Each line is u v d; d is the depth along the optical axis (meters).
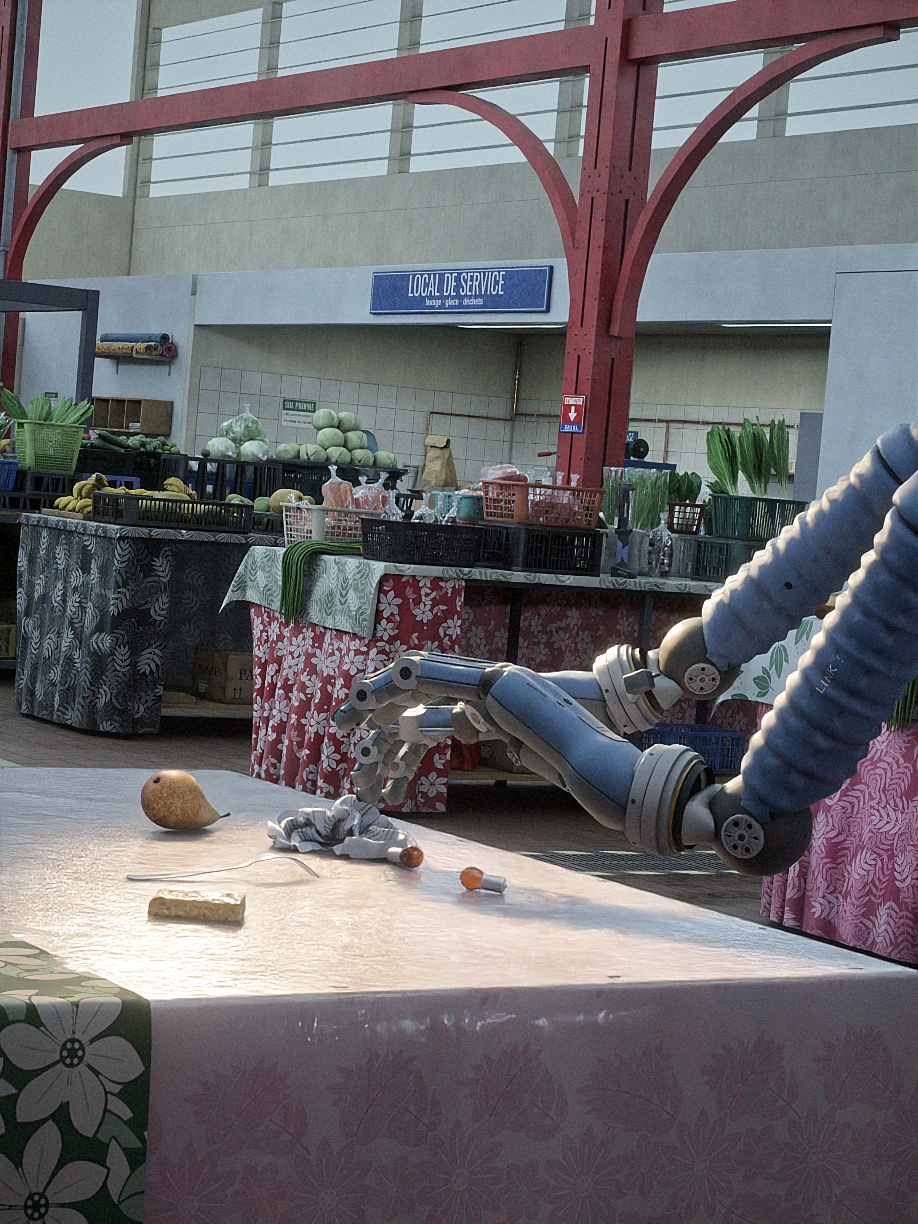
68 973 2.027
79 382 17.098
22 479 13.864
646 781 2.110
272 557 9.948
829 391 16.222
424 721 2.680
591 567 9.886
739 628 2.625
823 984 2.306
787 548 2.597
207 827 2.908
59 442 13.416
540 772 2.235
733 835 2.079
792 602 2.605
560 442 16.544
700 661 2.644
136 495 11.684
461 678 2.182
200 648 11.849
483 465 25.008
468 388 24.853
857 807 7.353
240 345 23.547
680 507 10.790
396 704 2.286
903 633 1.995
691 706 11.321
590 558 9.896
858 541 2.568
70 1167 1.918
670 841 2.115
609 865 8.726
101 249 34.934
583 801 2.124
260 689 9.976
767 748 2.064
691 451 22.855
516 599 10.684
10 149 24.018
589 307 16.350
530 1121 2.149
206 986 2.030
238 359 23.548
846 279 16.138
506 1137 2.138
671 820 2.104
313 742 9.532
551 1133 2.161
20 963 2.051
